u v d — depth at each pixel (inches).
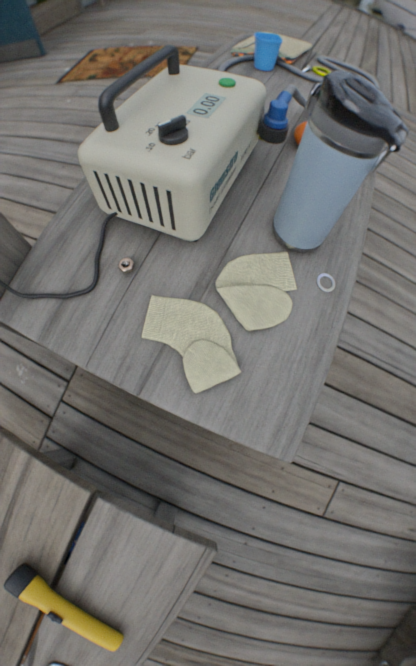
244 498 35.47
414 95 58.44
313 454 36.54
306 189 11.41
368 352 39.57
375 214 45.25
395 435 36.66
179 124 10.58
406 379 38.56
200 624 30.87
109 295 15.86
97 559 11.24
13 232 14.73
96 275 15.88
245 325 15.02
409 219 45.29
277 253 16.20
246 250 16.37
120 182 12.56
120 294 15.86
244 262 16.07
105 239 16.70
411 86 60.17
